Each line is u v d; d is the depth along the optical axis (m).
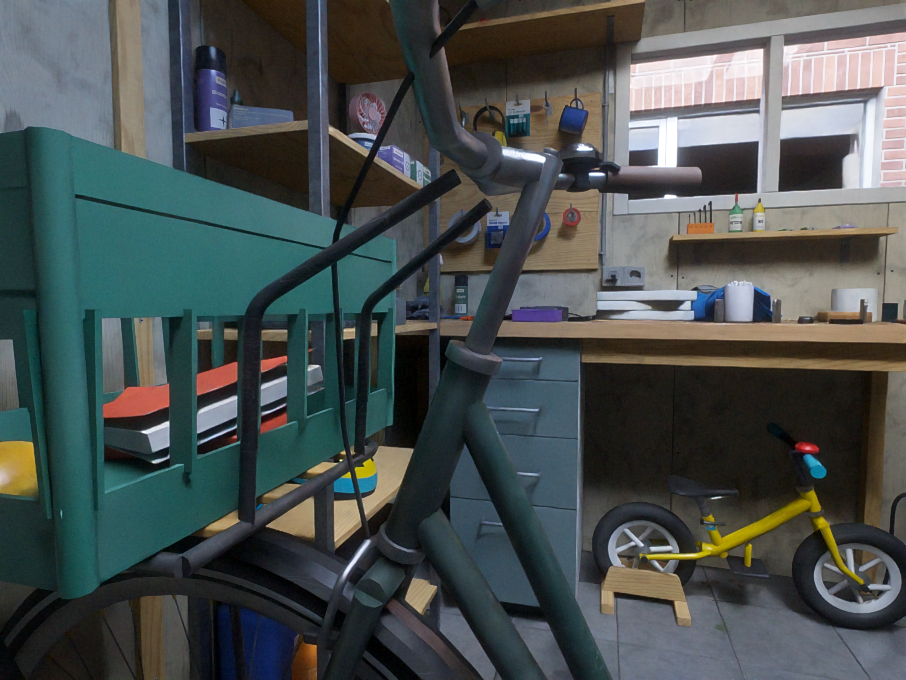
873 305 1.533
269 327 0.951
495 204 1.958
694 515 1.849
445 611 1.580
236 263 0.373
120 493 0.292
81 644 0.762
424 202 0.356
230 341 1.055
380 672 0.435
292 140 0.885
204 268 0.344
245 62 1.083
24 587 0.685
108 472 0.459
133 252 0.292
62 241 0.251
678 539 1.586
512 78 1.931
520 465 1.484
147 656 0.855
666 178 0.598
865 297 1.528
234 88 1.052
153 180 0.302
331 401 0.523
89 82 0.758
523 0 1.903
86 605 0.531
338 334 0.407
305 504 1.060
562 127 1.811
